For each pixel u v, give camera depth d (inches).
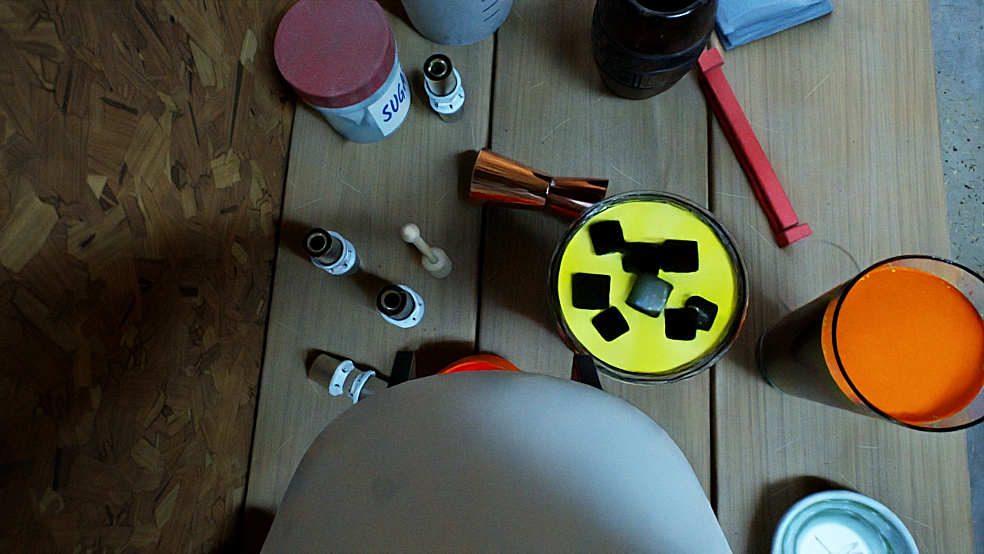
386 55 15.50
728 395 16.41
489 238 17.99
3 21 9.31
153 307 13.19
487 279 17.76
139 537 13.05
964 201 47.00
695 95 18.13
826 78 17.79
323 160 19.07
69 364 10.91
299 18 15.93
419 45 19.47
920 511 15.38
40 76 10.02
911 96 17.41
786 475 15.88
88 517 11.53
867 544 15.06
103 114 11.47
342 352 17.83
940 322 11.39
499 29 19.28
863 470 15.70
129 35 12.08
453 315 17.67
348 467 3.14
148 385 13.14
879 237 16.76
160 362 13.52
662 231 11.21
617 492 2.87
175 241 13.88
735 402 16.36
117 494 12.31
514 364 17.21
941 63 49.25
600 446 3.16
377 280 18.13
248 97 16.94
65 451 10.90
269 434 17.60
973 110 48.25
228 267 16.26
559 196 16.47
